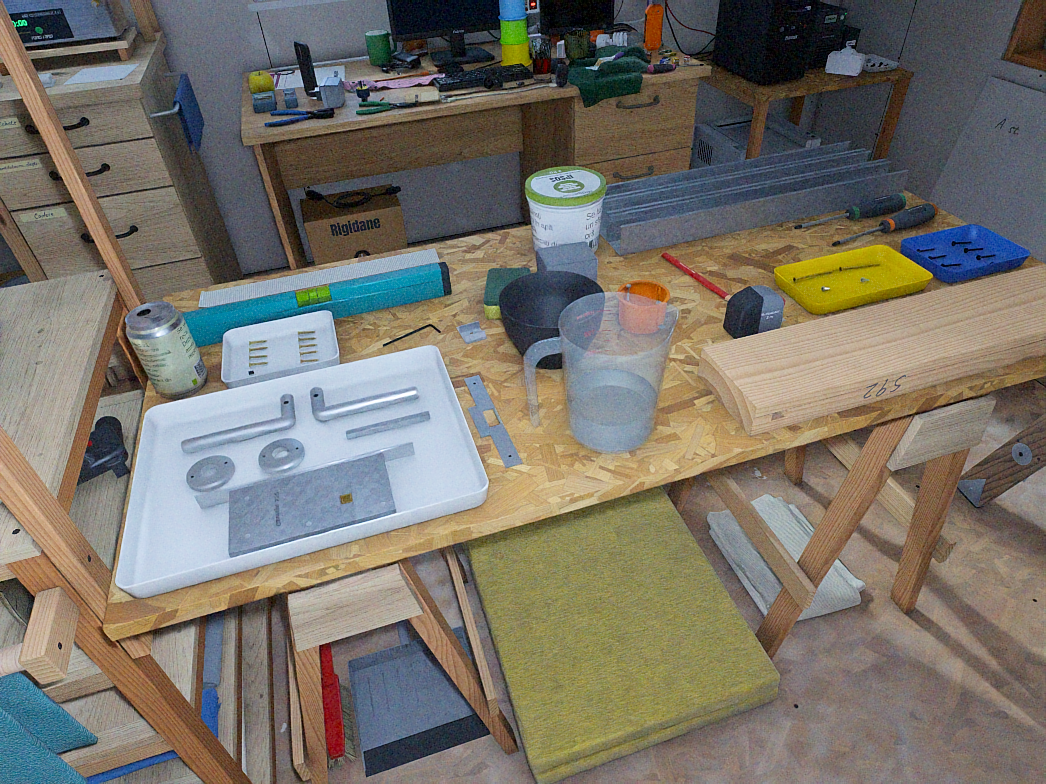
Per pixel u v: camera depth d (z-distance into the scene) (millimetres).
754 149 2409
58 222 1847
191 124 1930
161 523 706
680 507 1646
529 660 1309
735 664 1282
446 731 1305
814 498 1708
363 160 2496
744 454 757
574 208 1023
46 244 1872
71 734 756
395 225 2410
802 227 1136
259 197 2562
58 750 770
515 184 2850
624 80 1997
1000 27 2189
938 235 1060
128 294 1018
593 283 877
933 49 2438
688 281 1026
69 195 1815
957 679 1339
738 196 1157
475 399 836
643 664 1291
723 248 1099
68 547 643
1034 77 2124
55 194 1804
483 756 1272
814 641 1415
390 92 2024
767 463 1807
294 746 1032
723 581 1536
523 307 914
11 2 1719
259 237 2655
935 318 846
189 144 1930
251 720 1266
